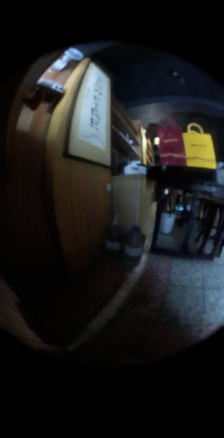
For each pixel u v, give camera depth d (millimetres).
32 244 395
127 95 1061
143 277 516
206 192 620
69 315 226
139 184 686
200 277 345
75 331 135
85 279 510
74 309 273
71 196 474
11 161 259
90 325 188
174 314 180
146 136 1760
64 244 450
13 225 306
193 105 620
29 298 233
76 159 458
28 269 344
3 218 258
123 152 1509
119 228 702
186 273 442
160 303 286
